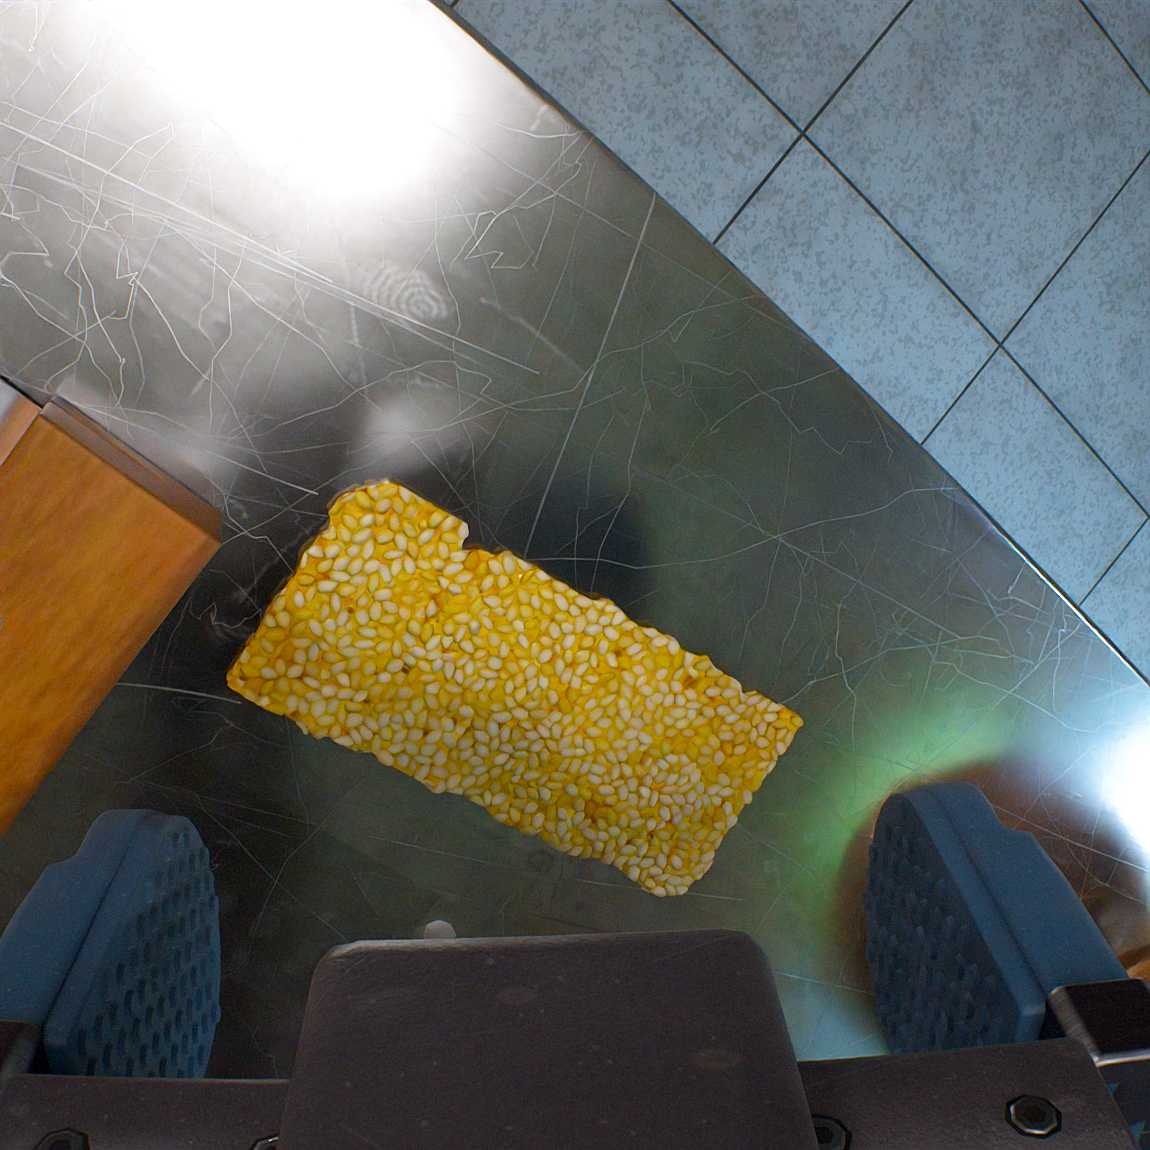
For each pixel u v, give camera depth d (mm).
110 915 126
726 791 222
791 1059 70
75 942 120
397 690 198
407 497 187
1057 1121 88
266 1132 90
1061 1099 90
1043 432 1170
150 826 143
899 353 1097
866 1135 88
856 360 1087
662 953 78
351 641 193
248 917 207
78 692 169
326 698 195
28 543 160
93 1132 89
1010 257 1094
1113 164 1090
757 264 1030
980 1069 94
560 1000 74
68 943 120
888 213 1046
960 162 1048
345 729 198
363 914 213
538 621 200
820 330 1067
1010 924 121
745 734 219
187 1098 93
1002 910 123
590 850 219
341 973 76
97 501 161
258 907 207
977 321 1107
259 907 207
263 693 192
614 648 206
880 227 1049
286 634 189
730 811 225
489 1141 63
